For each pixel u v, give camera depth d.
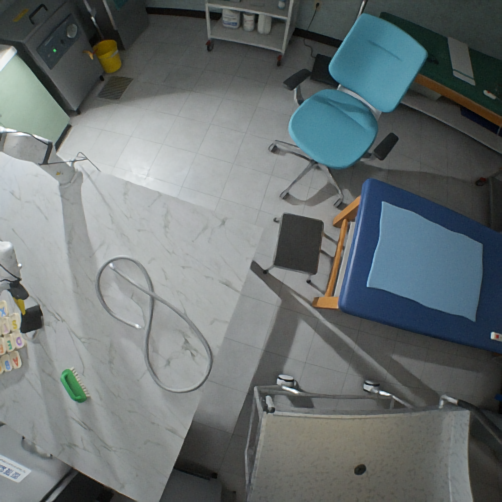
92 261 0.971
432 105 1.851
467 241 1.102
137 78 2.102
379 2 1.641
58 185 1.055
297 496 0.753
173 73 2.113
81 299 0.931
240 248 0.993
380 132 1.981
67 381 0.810
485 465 1.307
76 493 0.859
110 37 2.061
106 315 0.919
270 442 0.820
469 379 1.472
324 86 2.095
